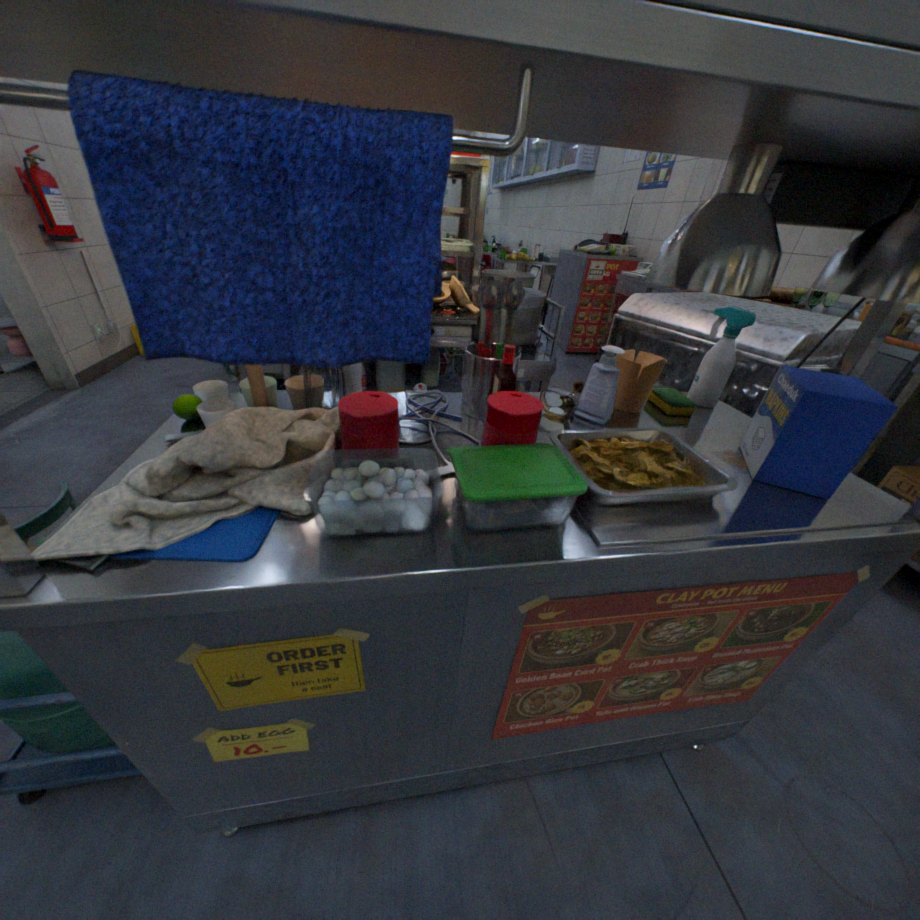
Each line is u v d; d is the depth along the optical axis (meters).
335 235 0.266
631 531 0.534
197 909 0.763
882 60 0.263
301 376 0.811
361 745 0.682
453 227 12.388
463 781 0.849
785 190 0.496
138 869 0.803
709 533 0.541
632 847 0.881
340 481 0.529
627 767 1.011
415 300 0.301
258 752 0.635
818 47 0.253
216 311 0.277
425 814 0.906
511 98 0.324
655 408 0.931
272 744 0.628
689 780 0.996
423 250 0.284
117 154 0.232
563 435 0.701
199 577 0.430
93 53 0.292
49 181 2.334
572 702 0.722
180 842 0.841
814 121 0.324
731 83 0.258
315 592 0.445
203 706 0.543
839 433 0.585
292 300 0.291
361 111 0.246
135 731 0.549
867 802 0.981
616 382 0.802
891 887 0.852
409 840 0.867
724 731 0.946
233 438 0.549
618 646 0.637
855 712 1.169
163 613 0.424
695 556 0.525
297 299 0.291
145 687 0.500
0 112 2.210
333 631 0.501
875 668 1.296
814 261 2.321
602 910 0.796
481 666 0.605
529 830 0.894
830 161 0.472
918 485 1.567
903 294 0.486
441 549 0.490
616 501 0.572
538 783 0.970
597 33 0.233
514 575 0.485
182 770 0.629
